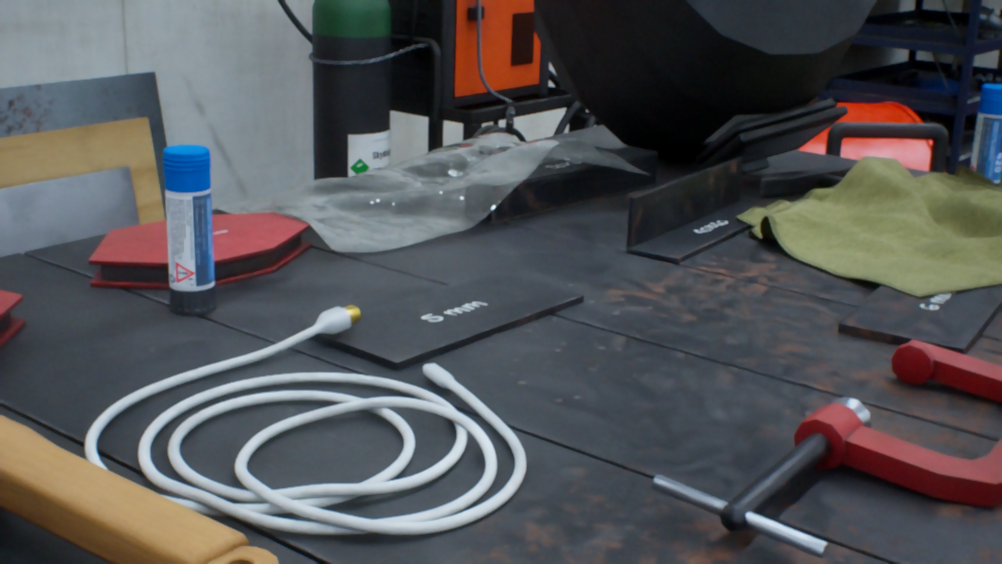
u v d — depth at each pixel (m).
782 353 0.690
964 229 0.934
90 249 0.836
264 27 2.525
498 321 0.710
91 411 0.586
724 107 1.040
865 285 0.815
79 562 0.458
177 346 0.670
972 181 1.056
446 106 2.306
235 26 2.467
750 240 0.911
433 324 0.702
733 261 0.858
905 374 0.648
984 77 4.798
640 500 0.519
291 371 0.642
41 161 2.152
